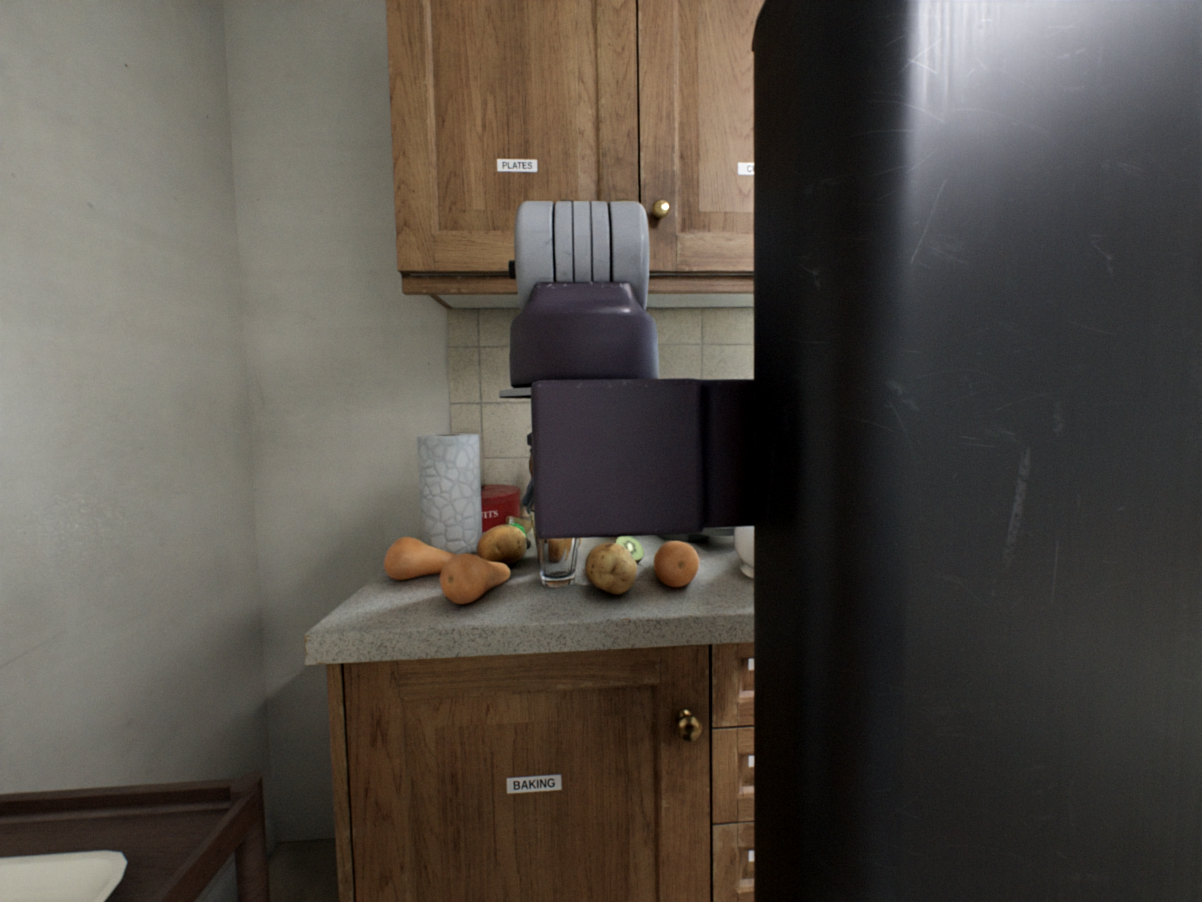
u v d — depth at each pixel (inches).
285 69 42.67
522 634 21.43
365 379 44.66
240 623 42.52
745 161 33.40
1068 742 5.74
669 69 32.66
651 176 32.99
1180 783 5.88
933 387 5.36
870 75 5.25
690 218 33.52
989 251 5.32
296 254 43.63
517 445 45.64
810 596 6.09
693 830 24.19
